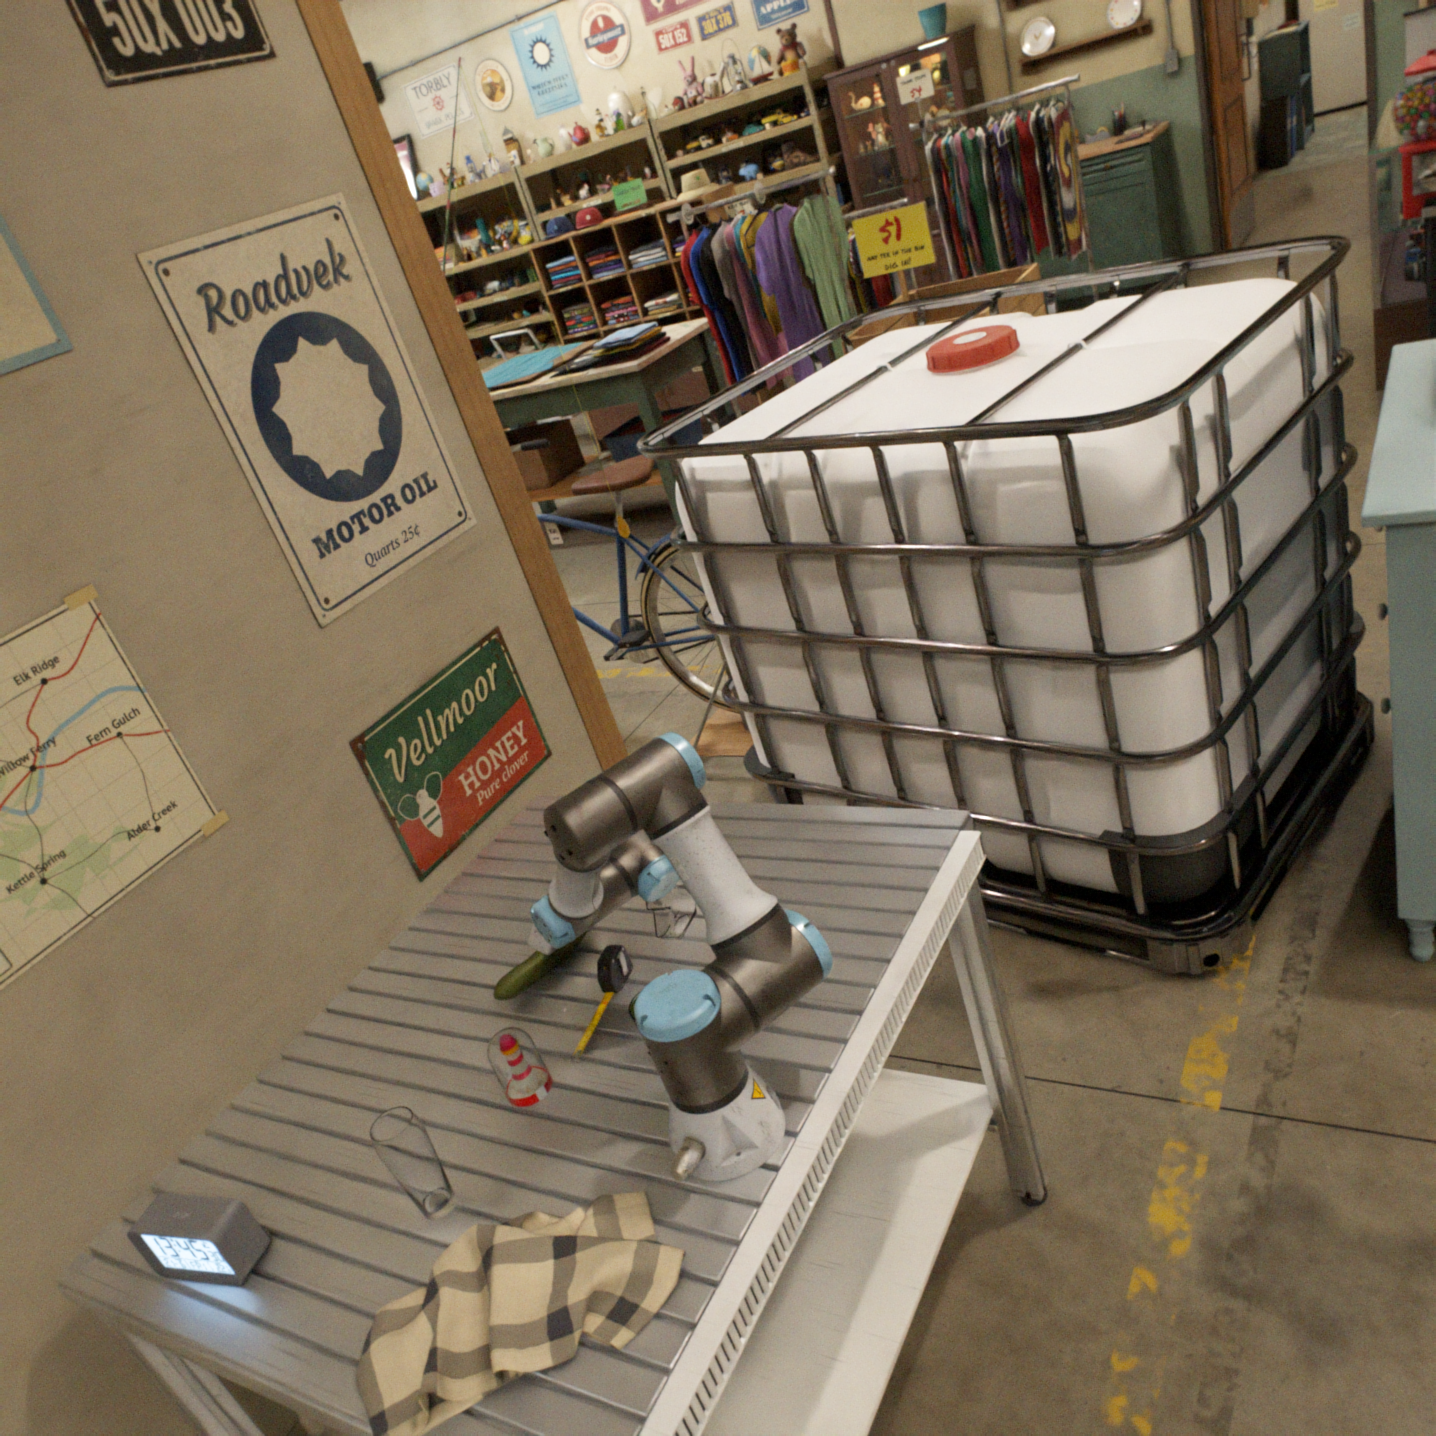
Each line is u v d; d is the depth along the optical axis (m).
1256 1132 2.065
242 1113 1.610
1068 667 2.218
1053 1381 1.798
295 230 1.793
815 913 1.618
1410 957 2.298
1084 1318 1.869
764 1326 1.752
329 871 1.856
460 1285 1.219
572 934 1.399
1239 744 2.345
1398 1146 1.964
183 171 1.641
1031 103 7.556
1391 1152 1.958
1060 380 2.235
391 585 1.957
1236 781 2.358
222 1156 1.544
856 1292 1.756
